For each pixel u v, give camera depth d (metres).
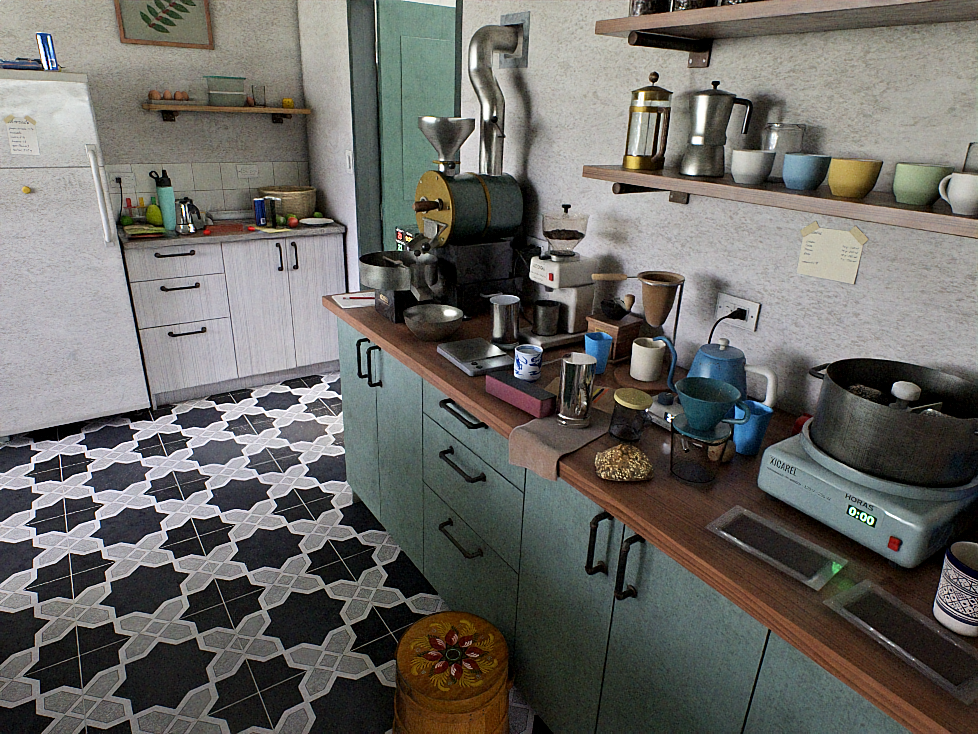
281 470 2.847
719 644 1.063
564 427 1.386
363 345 2.152
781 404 1.515
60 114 2.611
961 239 1.150
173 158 3.467
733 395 1.161
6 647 1.891
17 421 2.896
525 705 1.769
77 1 3.024
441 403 1.654
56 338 2.872
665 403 1.394
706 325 1.653
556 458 1.261
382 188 3.385
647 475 1.189
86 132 2.680
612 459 1.209
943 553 1.029
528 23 1.998
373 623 2.028
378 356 2.061
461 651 1.575
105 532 2.401
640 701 1.268
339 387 3.692
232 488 2.701
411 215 3.507
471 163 2.414
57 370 2.917
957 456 0.971
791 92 1.355
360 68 3.128
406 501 2.096
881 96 1.214
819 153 1.331
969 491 0.991
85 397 3.021
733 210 1.524
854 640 0.850
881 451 0.998
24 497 2.589
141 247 3.000
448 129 1.879
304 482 2.762
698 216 1.610
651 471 1.195
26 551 2.287
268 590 2.148
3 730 1.646
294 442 3.082
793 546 1.015
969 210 0.960
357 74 3.130
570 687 1.474
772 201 1.185
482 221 2.021
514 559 1.577
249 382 3.635
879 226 1.261
